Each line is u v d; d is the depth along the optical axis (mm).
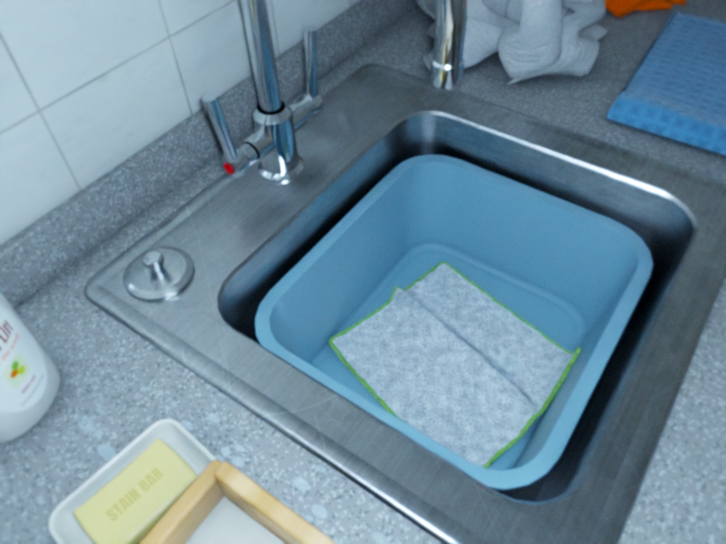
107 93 554
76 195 570
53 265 573
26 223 542
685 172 656
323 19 774
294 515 357
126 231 622
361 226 704
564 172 692
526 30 708
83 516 408
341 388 545
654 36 857
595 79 788
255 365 508
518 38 723
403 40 867
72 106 530
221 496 403
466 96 762
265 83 583
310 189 654
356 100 765
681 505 426
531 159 708
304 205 639
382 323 749
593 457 449
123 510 410
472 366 692
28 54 478
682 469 443
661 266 666
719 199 629
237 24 652
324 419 474
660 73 778
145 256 558
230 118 691
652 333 520
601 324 641
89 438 471
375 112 747
